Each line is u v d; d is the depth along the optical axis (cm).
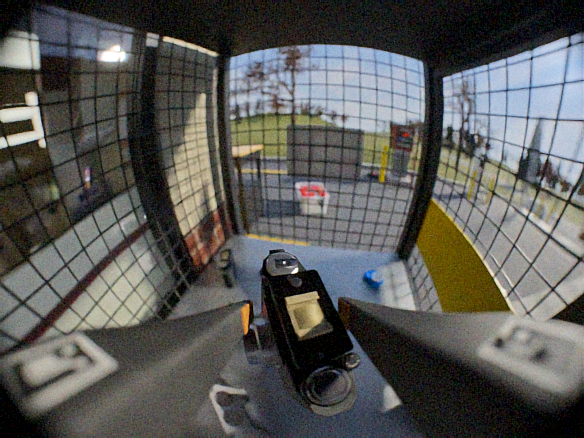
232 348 5.7
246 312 8.6
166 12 9.5
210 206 62.0
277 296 9.1
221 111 50.0
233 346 5.9
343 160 54.3
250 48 38.5
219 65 41.3
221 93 46.7
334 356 6.4
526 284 61.4
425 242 45.8
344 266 57.1
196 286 47.2
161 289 57.4
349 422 14.0
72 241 18.0
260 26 25.8
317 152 55.0
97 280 25.8
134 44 15.2
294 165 56.3
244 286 49.5
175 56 26.2
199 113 46.0
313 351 6.6
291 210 256.8
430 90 32.0
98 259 27.7
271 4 16.5
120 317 31.6
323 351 6.6
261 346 8.4
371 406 16.5
